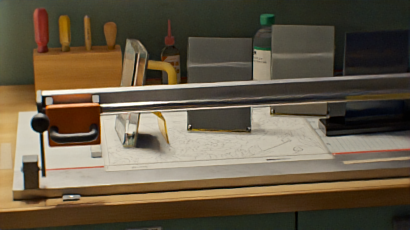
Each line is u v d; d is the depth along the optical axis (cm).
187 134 237.5
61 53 264.8
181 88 206.6
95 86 266.4
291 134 236.2
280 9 287.9
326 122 236.6
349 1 289.4
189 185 212.1
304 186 212.7
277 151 226.1
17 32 281.7
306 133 236.7
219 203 208.3
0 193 212.2
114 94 205.5
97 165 220.3
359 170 215.2
